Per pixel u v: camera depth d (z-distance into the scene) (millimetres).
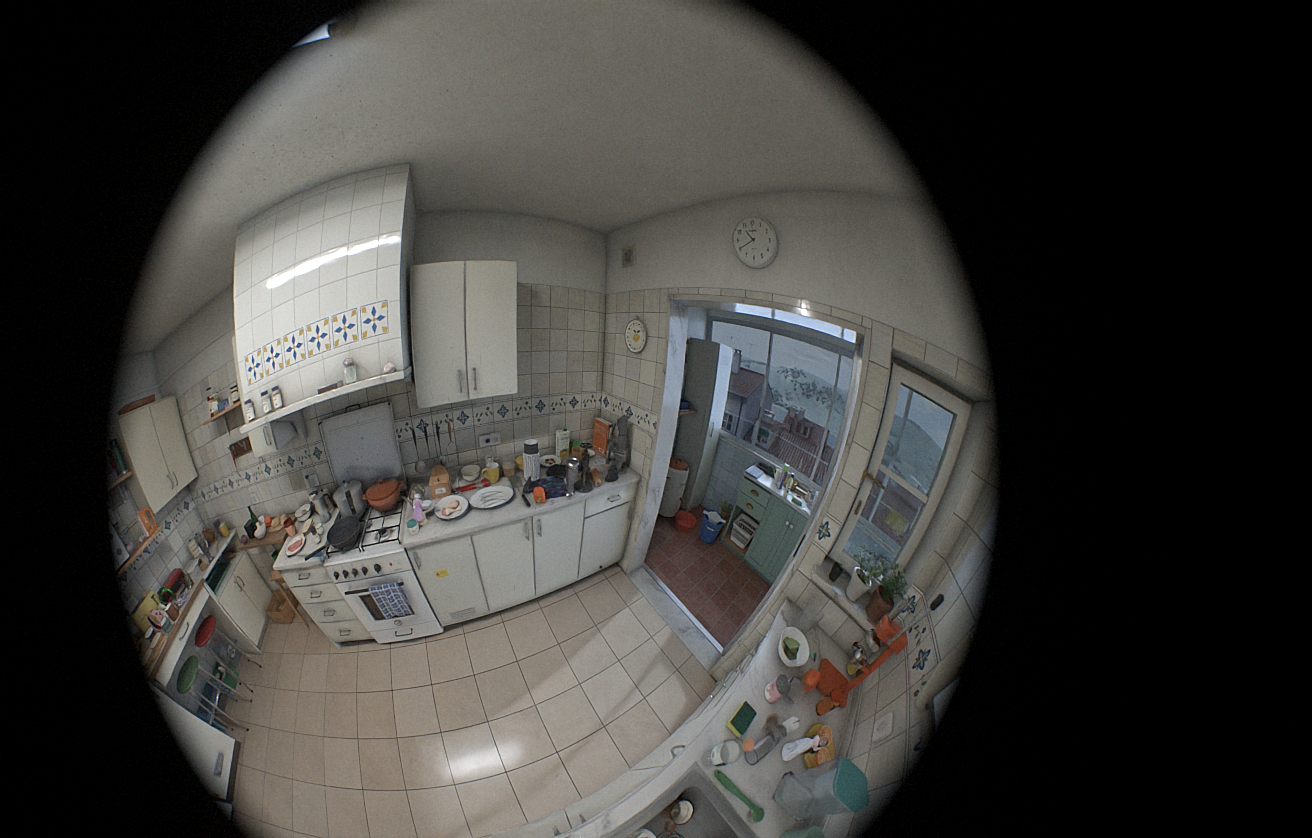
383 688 1004
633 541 1937
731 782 207
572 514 1583
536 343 1628
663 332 1294
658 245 1104
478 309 1090
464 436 1652
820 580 509
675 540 2422
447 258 1132
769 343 1667
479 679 1253
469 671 1292
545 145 527
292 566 762
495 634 1574
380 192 468
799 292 484
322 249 449
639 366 1561
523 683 1264
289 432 876
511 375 1314
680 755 352
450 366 1143
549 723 1032
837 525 483
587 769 765
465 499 1406
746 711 372
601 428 1984
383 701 924
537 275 1430
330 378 702
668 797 248
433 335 1039
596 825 218
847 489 439
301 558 817
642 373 1550
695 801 230
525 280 1413
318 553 866
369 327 722
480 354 1192
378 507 1243
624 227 1287
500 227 1176
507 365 1282
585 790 651
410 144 353
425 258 1068
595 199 968
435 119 279
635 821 209
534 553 1566
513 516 1353
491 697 1154
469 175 679
